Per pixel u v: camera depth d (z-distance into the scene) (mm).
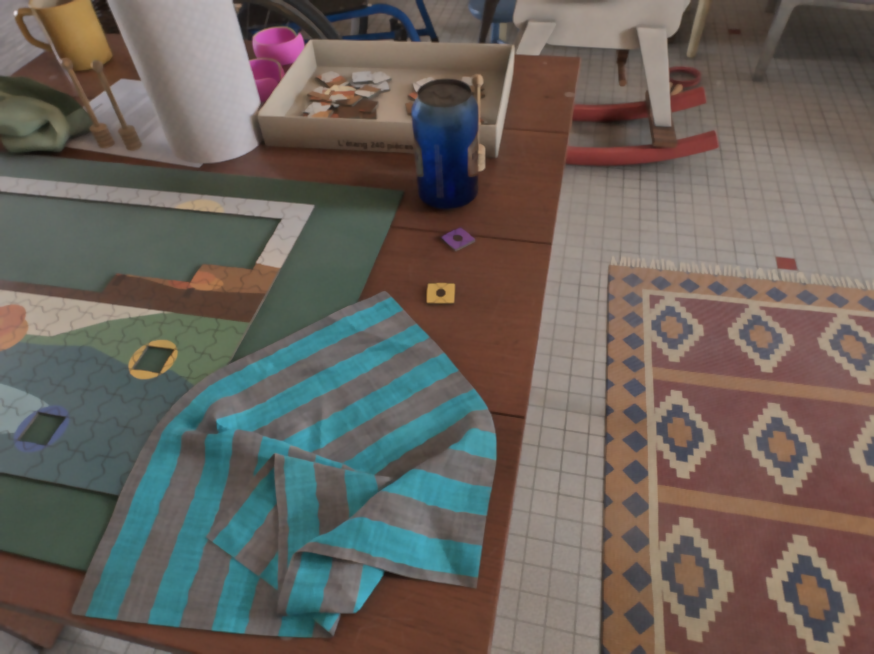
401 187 682
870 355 1370
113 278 596
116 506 433
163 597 391
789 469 1196
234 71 684
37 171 739
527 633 1028
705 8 2231
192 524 422
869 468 1189
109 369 518
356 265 594
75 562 410
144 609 388
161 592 392
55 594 399
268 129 735
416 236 623
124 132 745
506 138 738
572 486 1202
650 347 1419
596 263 1626
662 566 1085
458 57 839
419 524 410
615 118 2078
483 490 430
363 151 735
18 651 1052
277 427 472
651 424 1281
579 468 1227
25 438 479
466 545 405
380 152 732
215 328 544
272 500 424
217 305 563
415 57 850
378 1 2936
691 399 1317
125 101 854
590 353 1423
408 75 853
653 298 1523
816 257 1597
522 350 515
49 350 537
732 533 1118
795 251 1616
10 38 2857
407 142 715
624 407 1312
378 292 572
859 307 1467
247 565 401
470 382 496
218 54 658
